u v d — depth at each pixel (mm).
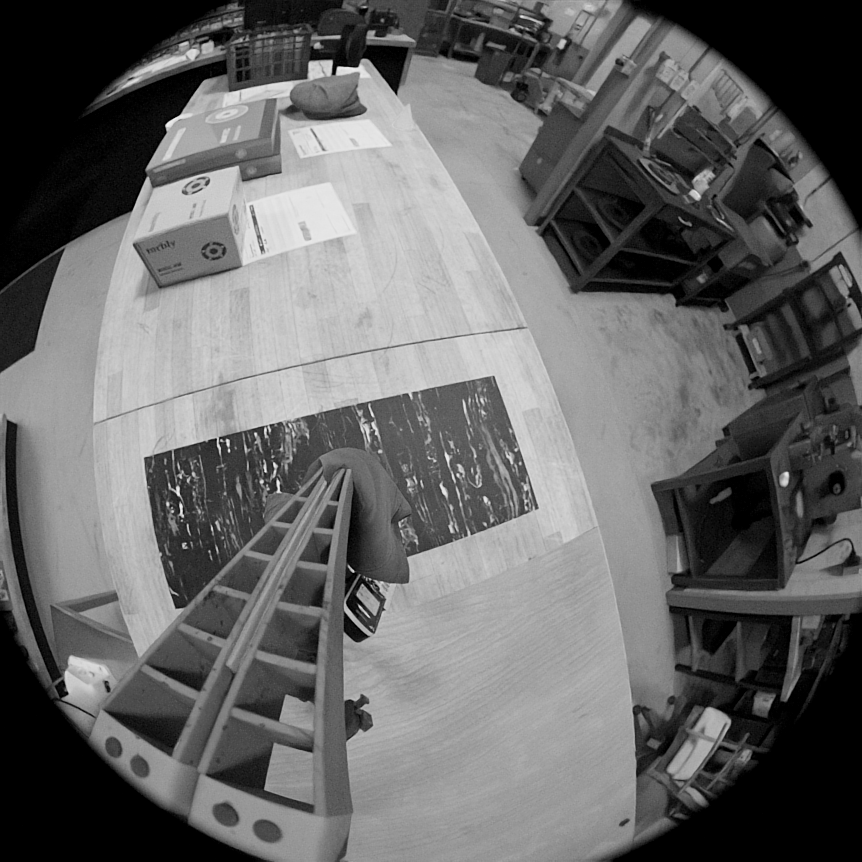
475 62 3380
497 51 2362
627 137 1174
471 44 3112
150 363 471
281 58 745
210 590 62
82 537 877
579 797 403
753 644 922
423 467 549
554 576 550
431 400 583
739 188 1528
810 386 1355
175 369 483
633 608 1429
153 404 460
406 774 379
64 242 1082
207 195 431
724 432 1988
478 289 679
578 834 350
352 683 422
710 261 1969
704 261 1716
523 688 477
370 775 365
